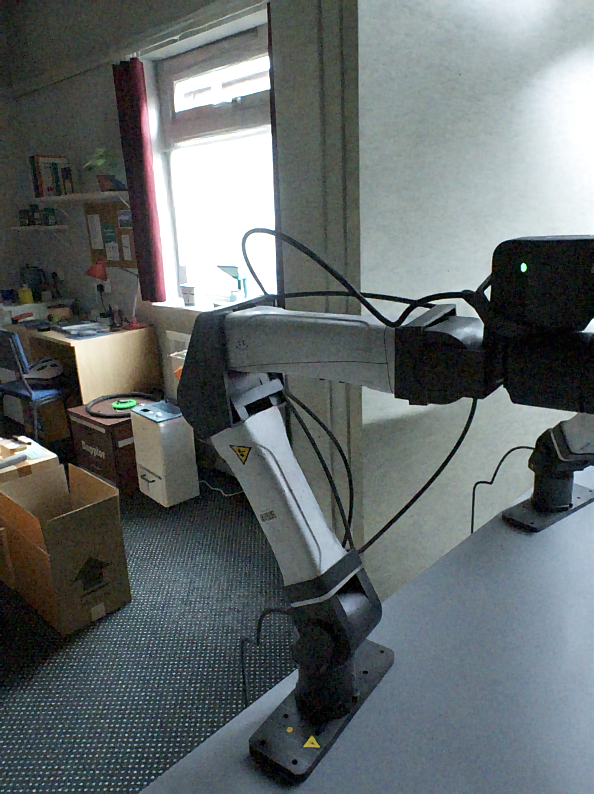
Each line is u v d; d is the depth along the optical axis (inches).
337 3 42.84
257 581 92.67
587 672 27.70
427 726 25.19
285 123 48.76
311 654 24.11
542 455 39.83
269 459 23.94
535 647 29.32
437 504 57.63
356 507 53.20
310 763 23.29
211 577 94.24
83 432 126.62
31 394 129.26
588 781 22.65
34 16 148.31
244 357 22.56
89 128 143.20
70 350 154.13
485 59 48.49
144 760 63.47
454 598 33.13
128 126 122.85
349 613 23.73
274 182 100.05
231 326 22.39
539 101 52.88
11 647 81.14
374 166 44.96
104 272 135.89
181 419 114.31
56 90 149.54
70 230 162.03
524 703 26.14
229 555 100.02
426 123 46.71
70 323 142.99
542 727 24.95
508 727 25.00
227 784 23.08
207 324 22.35
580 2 52.85
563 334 16.71
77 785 61.16
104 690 72.97
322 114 45.74
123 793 60.06
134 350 139.48
